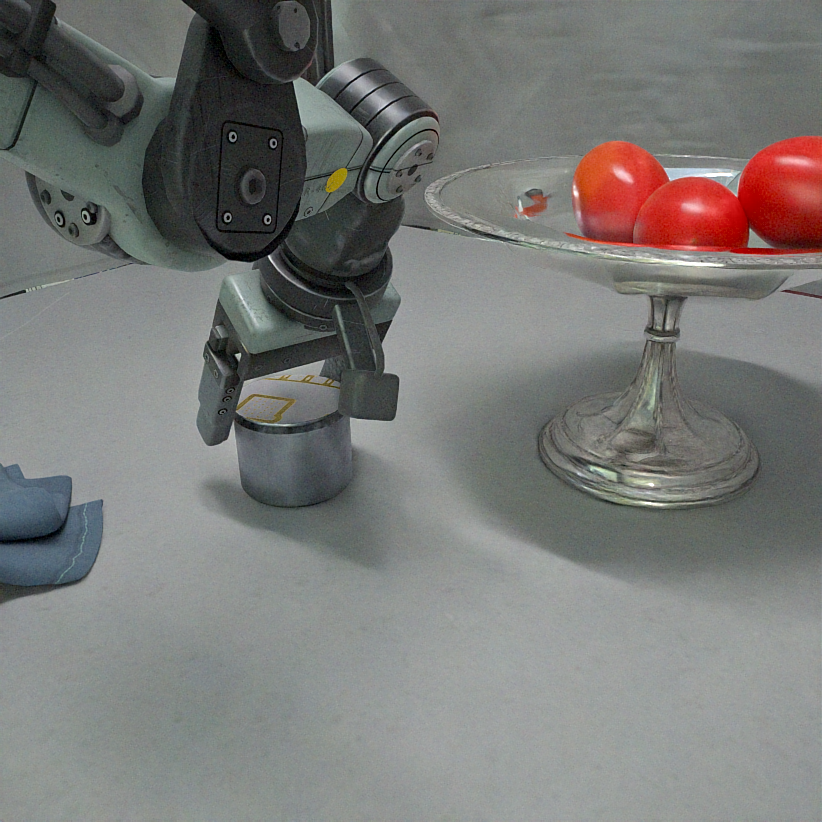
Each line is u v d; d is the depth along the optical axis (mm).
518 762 275
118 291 753
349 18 916
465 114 870
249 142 208
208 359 378
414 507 419
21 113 178
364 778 270
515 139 846
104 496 431
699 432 439
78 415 519
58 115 185
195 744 283
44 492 377
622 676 310
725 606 346
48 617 344
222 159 202
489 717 293
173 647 327
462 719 292
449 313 687
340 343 338
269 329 347
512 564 375
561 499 424
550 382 557
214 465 460
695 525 401
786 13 659
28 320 684
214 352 375
